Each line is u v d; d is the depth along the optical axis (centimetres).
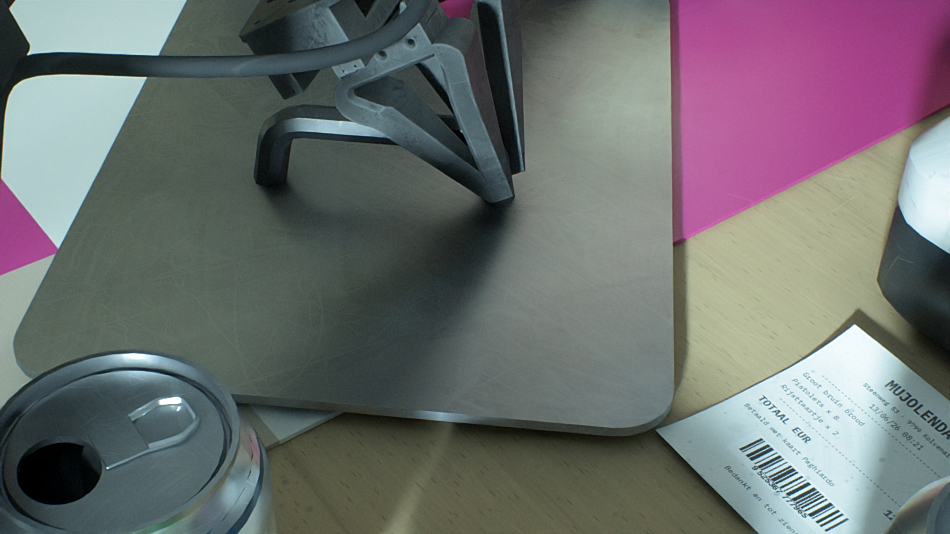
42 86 60.6
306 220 52.5
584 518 43.5
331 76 60.1
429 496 44.0
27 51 31.8
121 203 53.0
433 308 48.9
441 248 51.4
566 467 45.0
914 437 46.2
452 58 46.4
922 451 45.8
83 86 60.7
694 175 56.8
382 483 44.4
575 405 45.5
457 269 50.6
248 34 43.1
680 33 65.3
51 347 47.0
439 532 42.9
